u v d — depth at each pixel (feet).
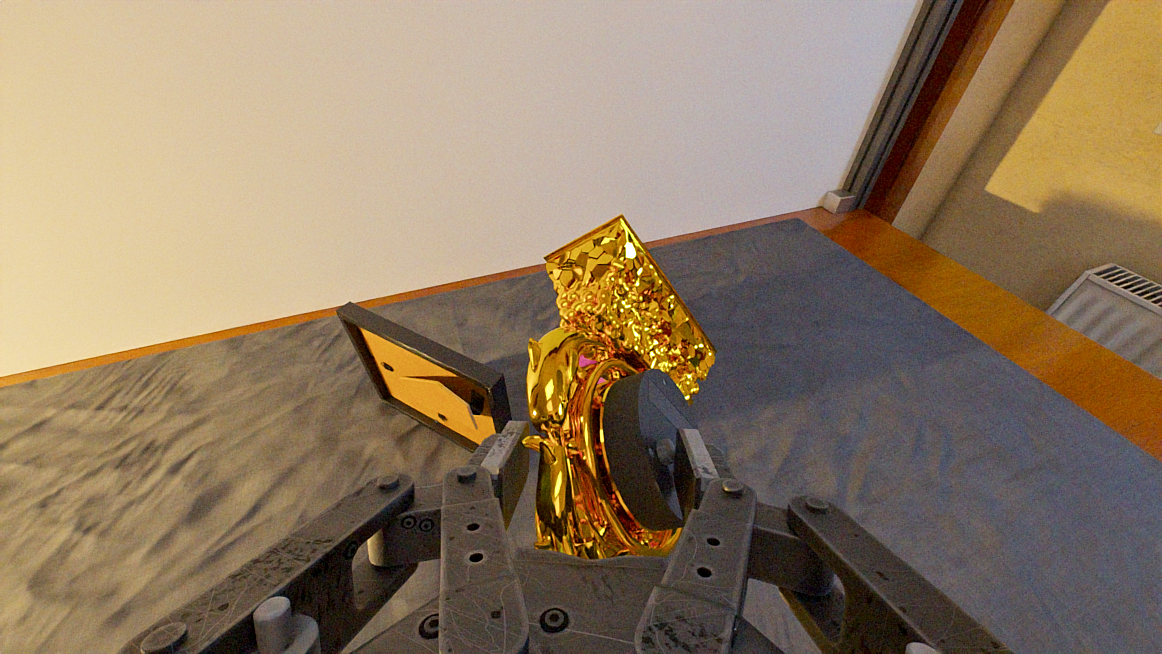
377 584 0.333
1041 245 3.538
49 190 1.483
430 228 2.086
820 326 2.114
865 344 2.027
